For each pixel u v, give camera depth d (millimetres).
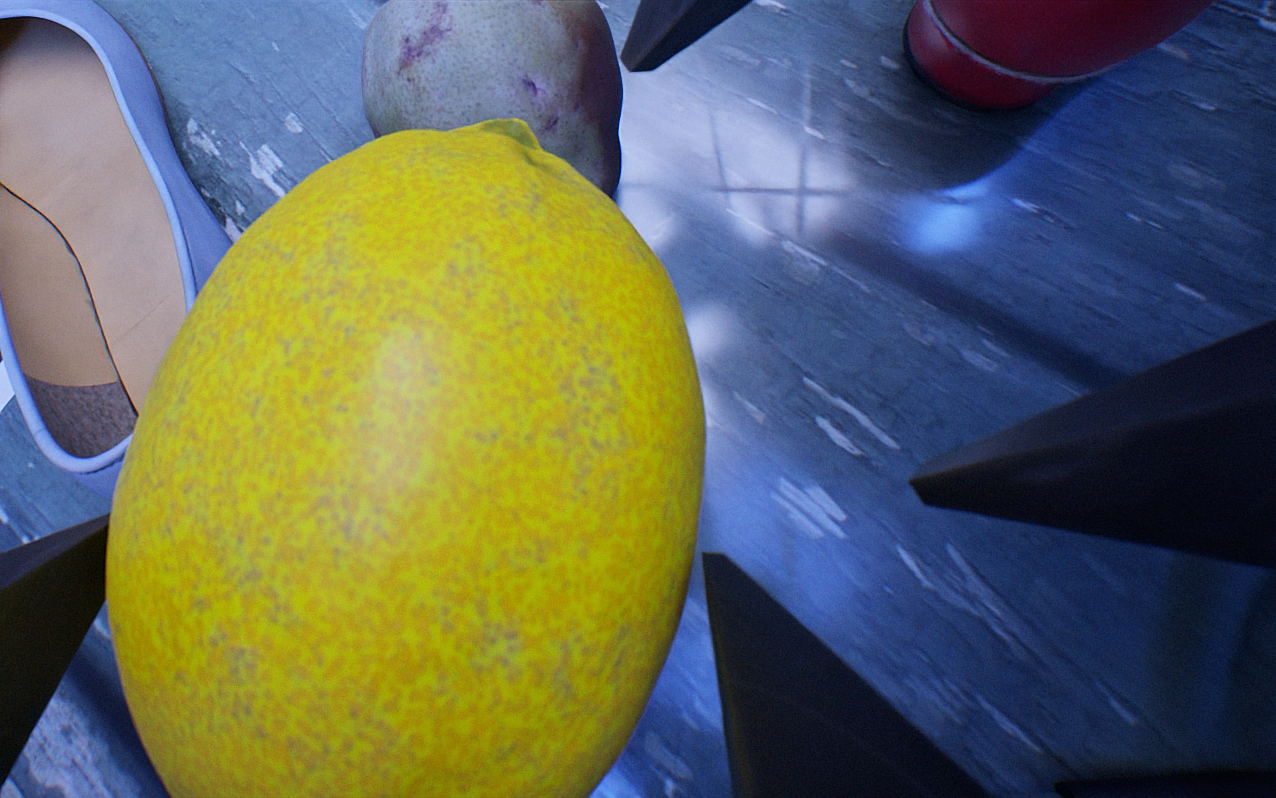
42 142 321
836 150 256
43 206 305
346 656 82
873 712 69
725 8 107
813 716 69
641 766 207
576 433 89
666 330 102
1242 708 188
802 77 268
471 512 84
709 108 271
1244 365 70
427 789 82
